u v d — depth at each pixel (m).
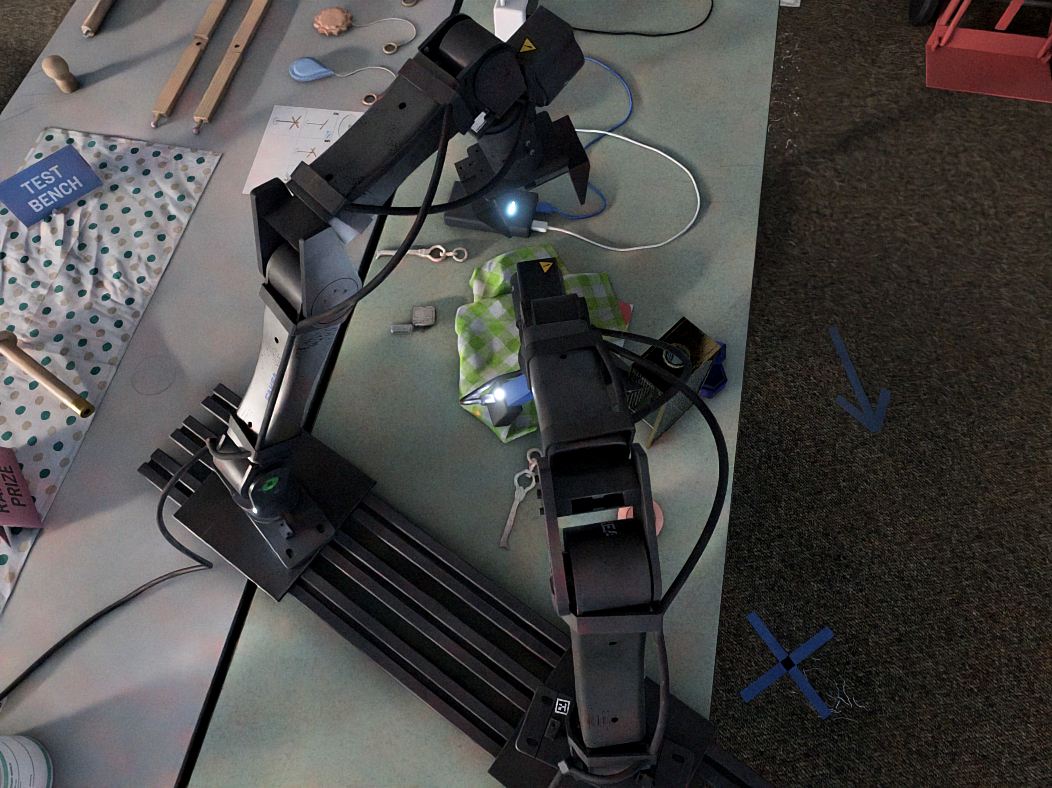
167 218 1.181
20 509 0.959
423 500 0.977
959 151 2.133
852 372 1.849
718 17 1.339
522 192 1.155
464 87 0.624
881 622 1.600
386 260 1.137
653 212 1.162
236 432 0.783
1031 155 2.121
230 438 0.810
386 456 1.004
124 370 1.070
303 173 0.615
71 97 1.300
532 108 0.706
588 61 1.302
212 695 0.893
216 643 0.908
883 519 1.694
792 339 1.893
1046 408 1.796
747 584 1.642
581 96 1.268
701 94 1.262
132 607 0.929
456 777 0.840
